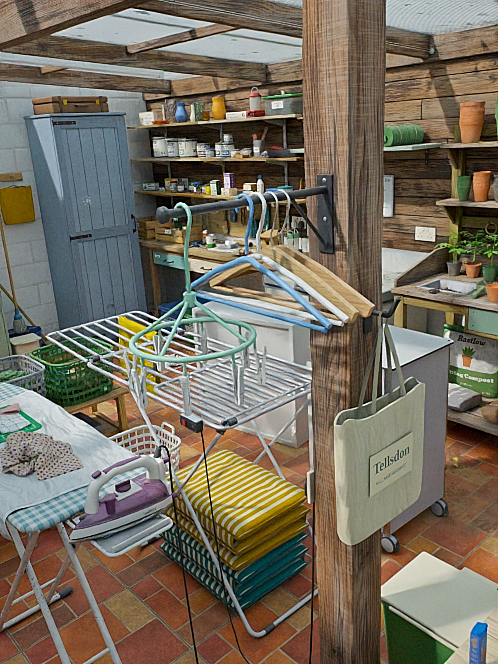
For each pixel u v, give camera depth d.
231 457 2.774
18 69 4.665
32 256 5.490
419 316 3.977
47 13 1.975
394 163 4.052
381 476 1.383
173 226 5.745
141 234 5.804
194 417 2.101
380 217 1.316
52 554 2.847
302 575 2.618
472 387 3.729
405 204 4.067
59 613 2.494
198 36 3.347
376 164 1.272
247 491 2.503
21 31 2.135
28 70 4.715
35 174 5.329
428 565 1.883
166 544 2.777
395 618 1.759
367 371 1.333
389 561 2.671
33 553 2.862
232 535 2.297
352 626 1.560
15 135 5.198
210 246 5.150
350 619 1.557
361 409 1.362
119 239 5.469
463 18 3.222
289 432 3.667
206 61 4.287
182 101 5.524
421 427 1.473
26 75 4.711
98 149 5.179
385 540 2.712
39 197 5.386
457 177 3.685
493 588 1.782
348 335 1.326
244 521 2.324
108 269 5.452
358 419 1.368
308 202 1.316
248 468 2.673
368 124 1.231
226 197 5.006
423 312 4.000
